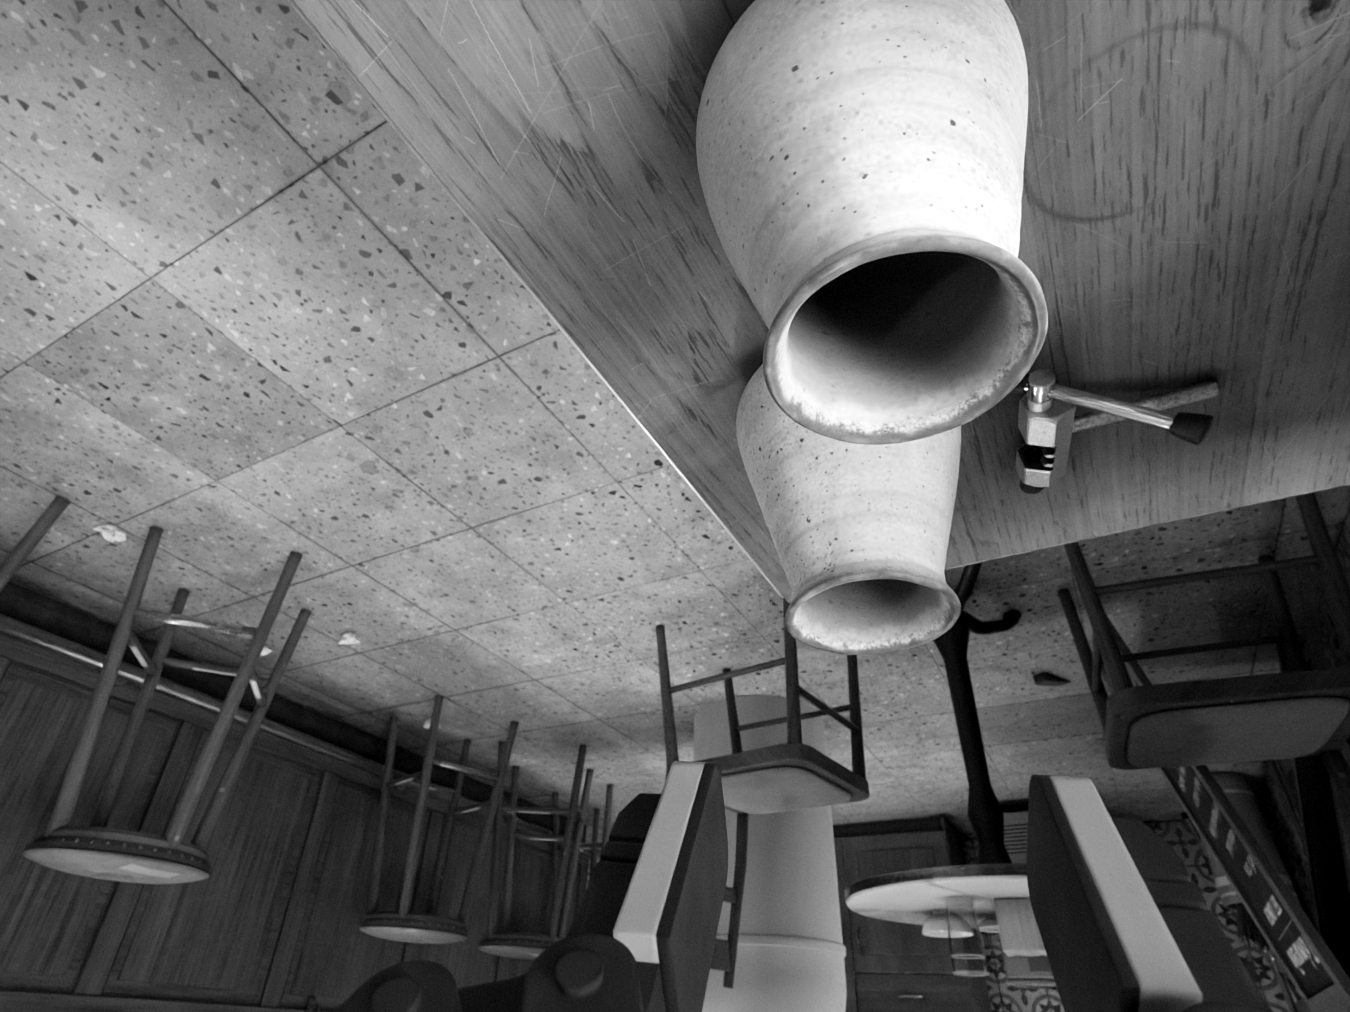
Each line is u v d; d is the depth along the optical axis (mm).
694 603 2046
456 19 225
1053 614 1997
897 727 2736
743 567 1881
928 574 253
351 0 222
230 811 2504
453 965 3158
